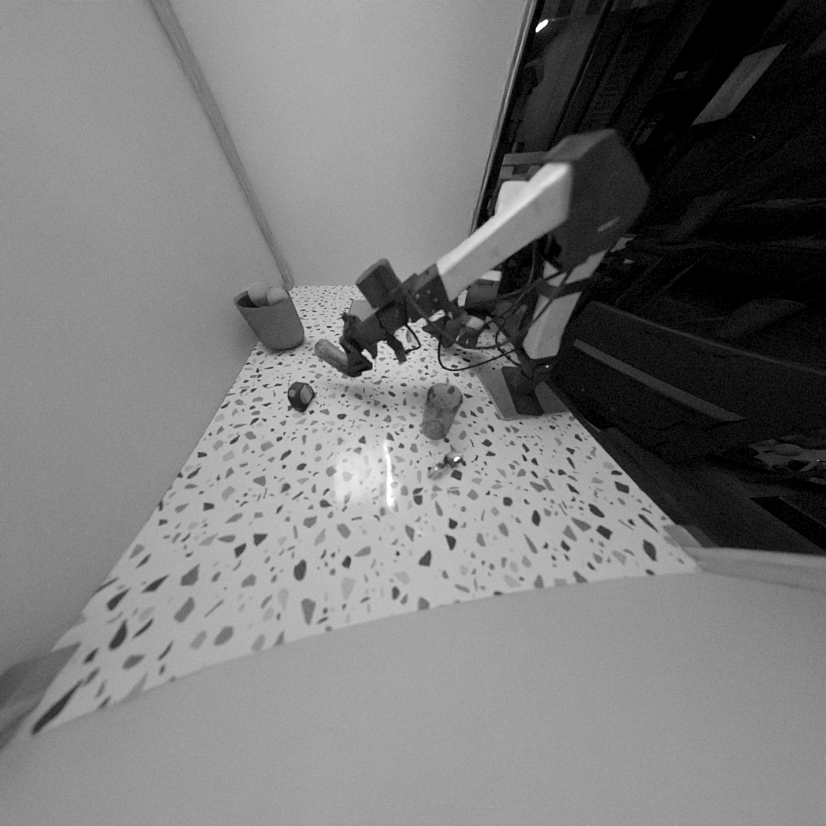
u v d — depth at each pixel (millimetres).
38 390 285
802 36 2648
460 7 617
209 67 632
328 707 148
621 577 335
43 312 297
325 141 724
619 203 250
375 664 184
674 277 1412
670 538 372
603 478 434
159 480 390
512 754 102
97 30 442
